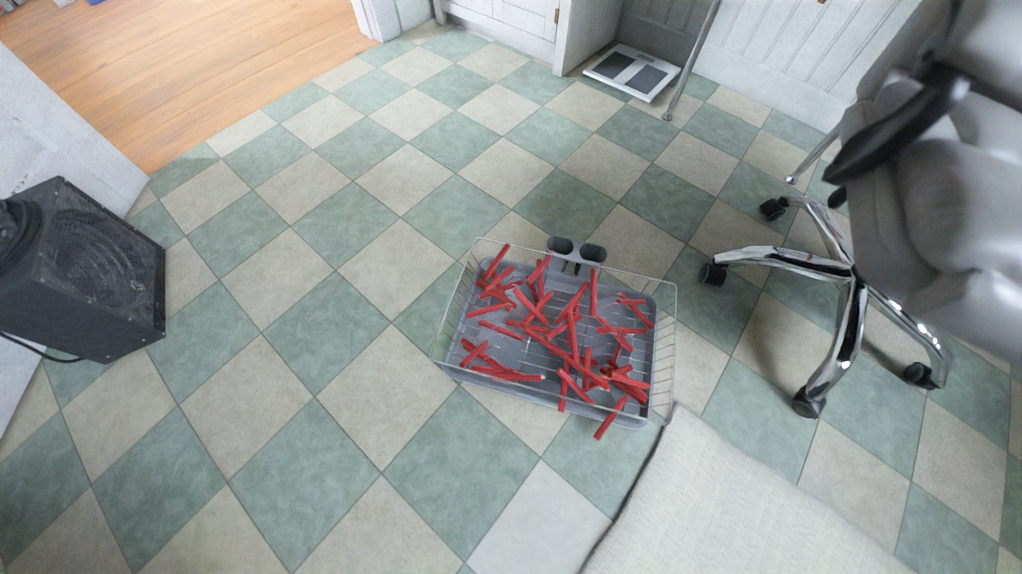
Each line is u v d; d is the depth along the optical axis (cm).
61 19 166.9
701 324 80.1
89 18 164.6
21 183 67.0
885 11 86.6
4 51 60.8
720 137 114.0
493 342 76.9
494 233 92.0
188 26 152.8
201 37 146.5
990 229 28.1
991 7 23.9
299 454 64.9
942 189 32.6
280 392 70.6
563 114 117.7
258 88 123.7
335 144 108.7
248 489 61.5
